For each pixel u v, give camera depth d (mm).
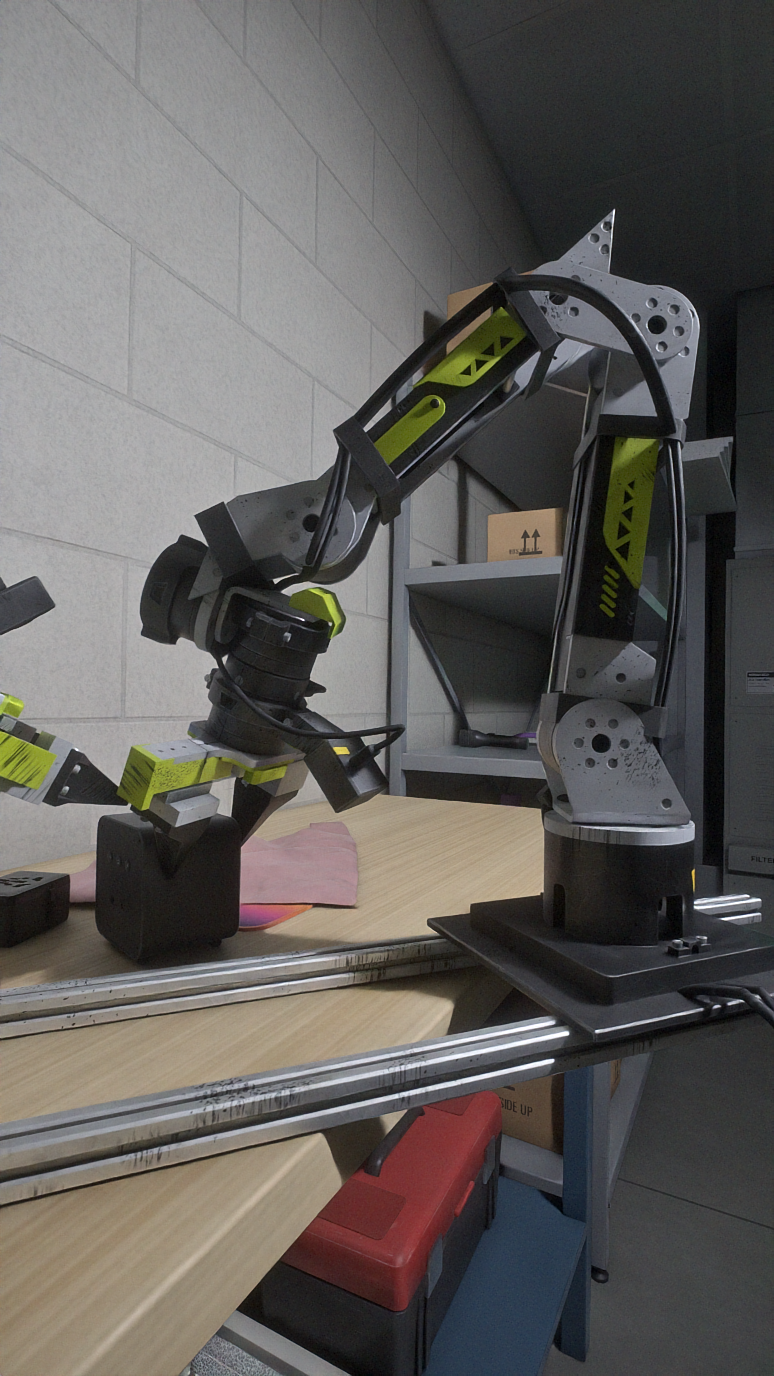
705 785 2939
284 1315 860
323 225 1266
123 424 870
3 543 732
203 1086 291
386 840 916
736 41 1720
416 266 1610
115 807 863
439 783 1747
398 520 1479
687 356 432
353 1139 318
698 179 2172
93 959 484
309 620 440
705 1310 1195
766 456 2692
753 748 2632
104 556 846
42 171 769
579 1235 1073
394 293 1514
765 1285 1249
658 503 2189
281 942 525
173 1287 219
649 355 380
